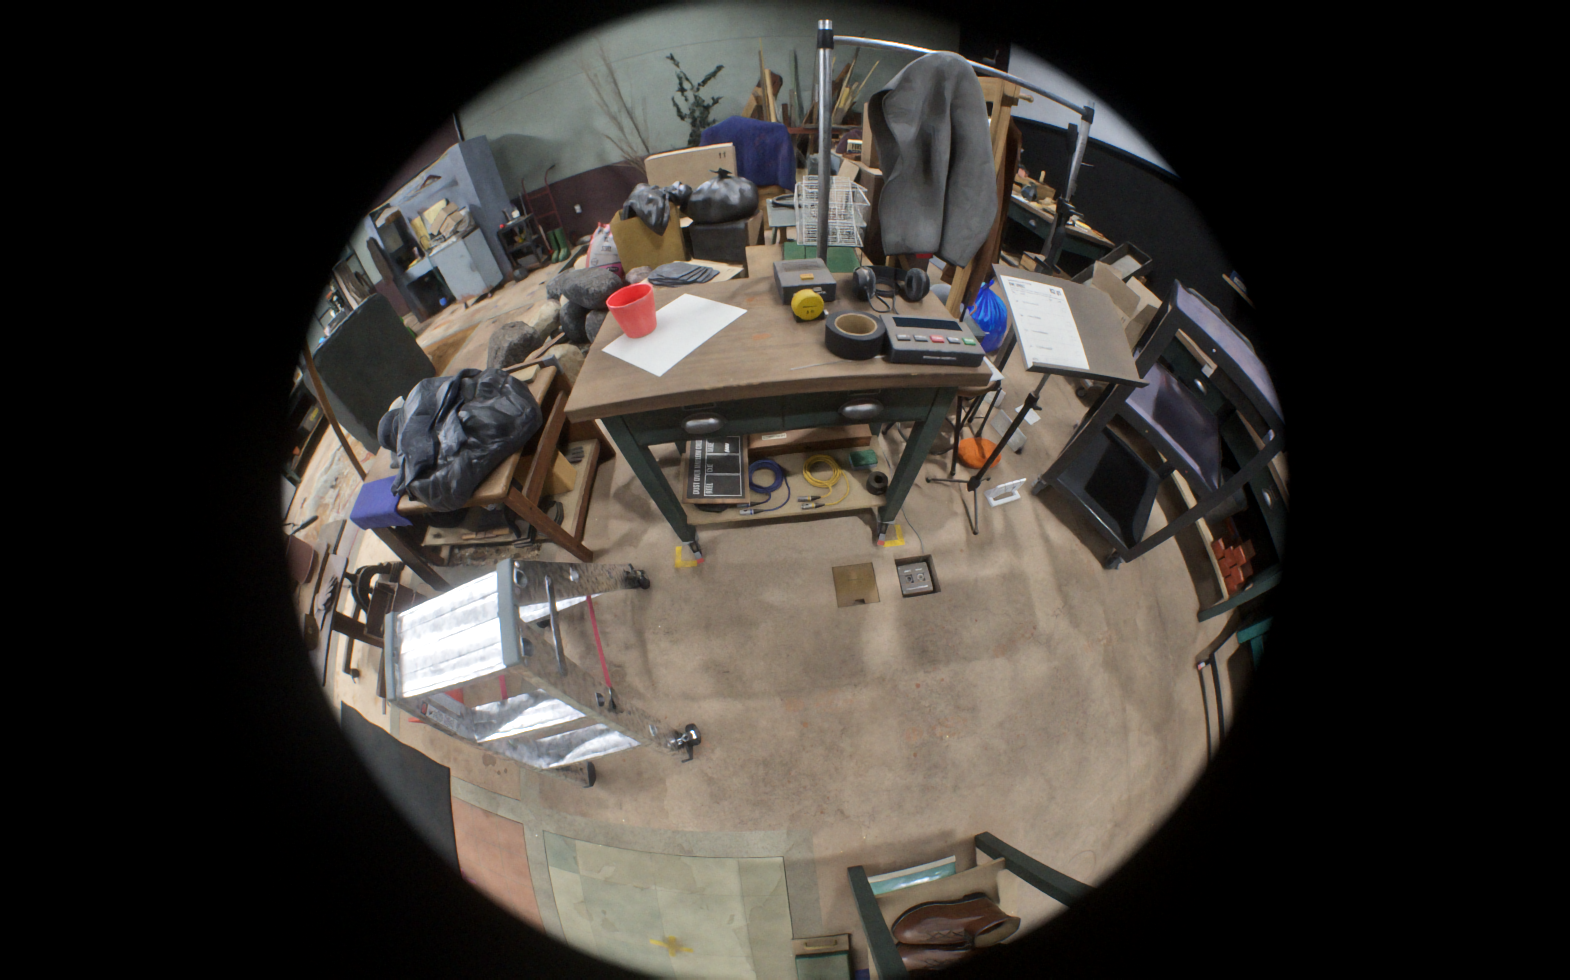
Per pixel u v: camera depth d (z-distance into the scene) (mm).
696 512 1193
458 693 967
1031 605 1168
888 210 857
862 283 709
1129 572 1186
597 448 1488
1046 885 356
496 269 3054
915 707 1018
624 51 1704
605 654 1135
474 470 780
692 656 1139
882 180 1448
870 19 1574
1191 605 1038
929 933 398
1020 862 495
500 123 1940
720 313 747
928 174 718
